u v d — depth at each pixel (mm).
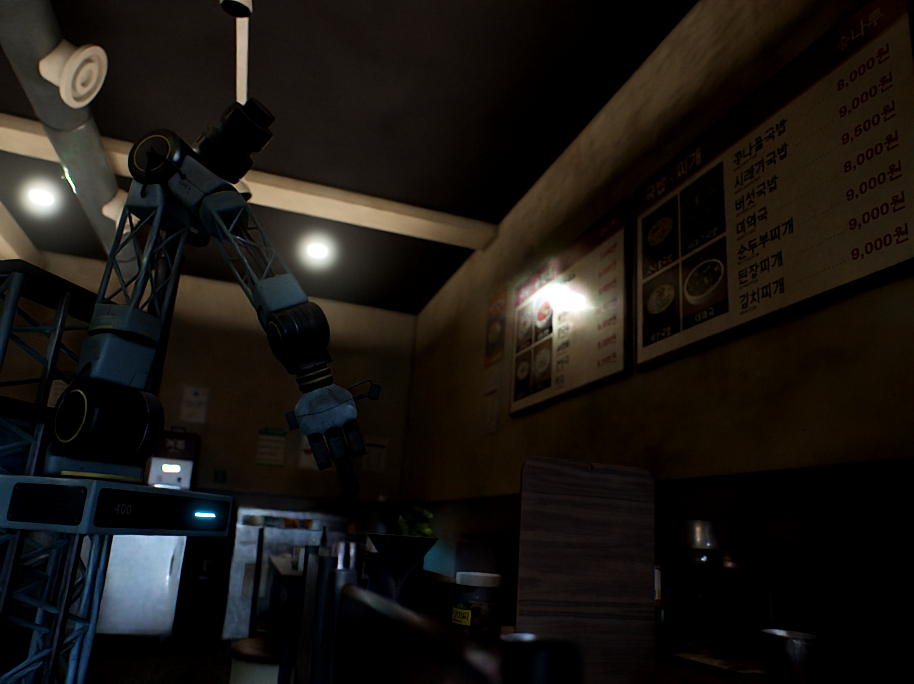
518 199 3662
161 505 1075
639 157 2476
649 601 833
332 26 2470
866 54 1510
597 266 2635
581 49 2501
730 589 1591
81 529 929
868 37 1512
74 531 932
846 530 1409
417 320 5717
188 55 2678
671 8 2280
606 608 809
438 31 2460
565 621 786
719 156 1978
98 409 1031
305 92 2863
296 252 4584
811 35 1713
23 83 2519
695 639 1683
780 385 1650
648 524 857
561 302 2913
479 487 3648
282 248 4532
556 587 791
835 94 1580
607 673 791
